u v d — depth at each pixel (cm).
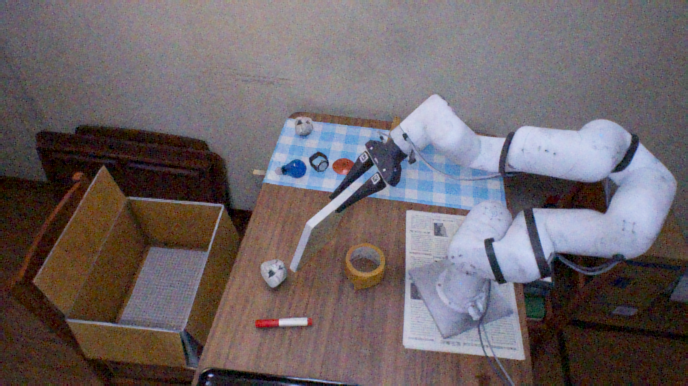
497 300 117.1
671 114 149.4
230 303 116.6
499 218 95.2
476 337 111.7
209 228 150.8
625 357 182.5
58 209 126.4
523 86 150.7
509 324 114.2
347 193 111.2
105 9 153.2
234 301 117.0
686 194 173.1
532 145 81.0
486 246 86.6
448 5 135.1
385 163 101.7
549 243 84.6
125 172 195.6
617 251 75.8
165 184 196.1
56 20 159.2
